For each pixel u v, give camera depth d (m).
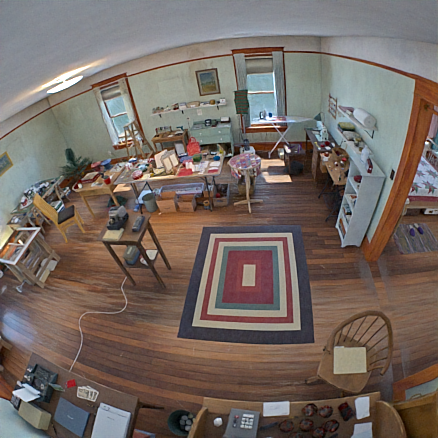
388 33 1.023
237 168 3.128
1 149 3.511
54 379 1.322
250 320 2.341
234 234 3.330
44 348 2.271
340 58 2.586
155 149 5.059
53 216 3.552
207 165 3.464
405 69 1.220
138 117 4.957
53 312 2.711
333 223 3.156
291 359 1.938
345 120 3.000
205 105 4.479
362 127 2.084
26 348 2.255
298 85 3.965
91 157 5.941
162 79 4.274
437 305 1.796
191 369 2.030
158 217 3.920
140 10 0.523
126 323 2.513
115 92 4.560
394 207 1.919
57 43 0.522
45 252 3.466
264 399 1.694
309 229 3.159
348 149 3.069
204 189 4.124
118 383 1.951
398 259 2.444
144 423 1.615
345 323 1.437
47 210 3.457
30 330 2.483
